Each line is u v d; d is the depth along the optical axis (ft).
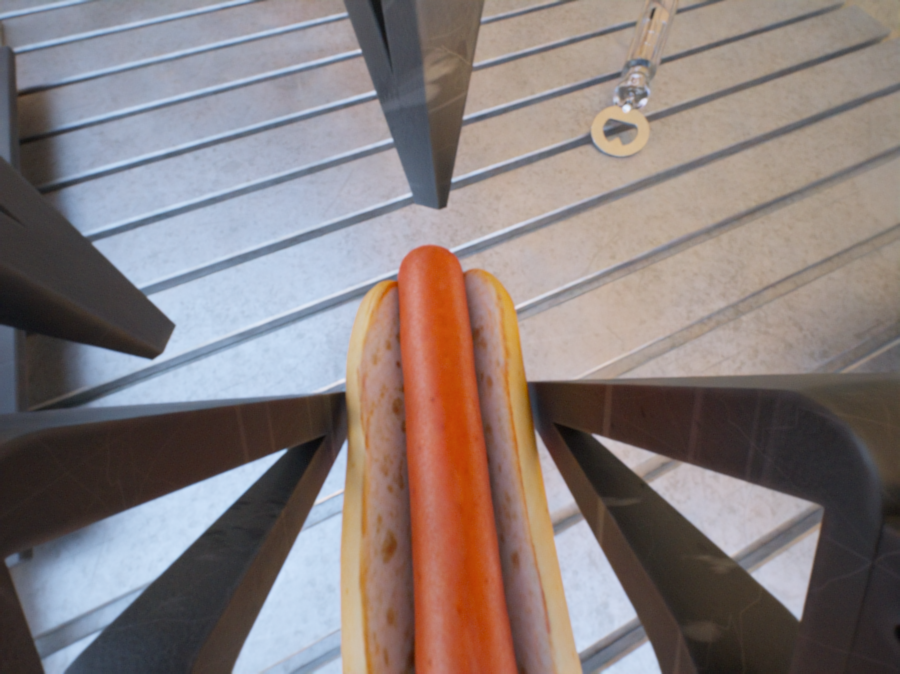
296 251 0.809
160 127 0.936
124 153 0.900
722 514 0.634
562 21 1.150
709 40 1.134
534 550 0.241
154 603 0.169
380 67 0.169
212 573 0.181
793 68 1.119
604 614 0.575
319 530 0.608
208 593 0.172
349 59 1.080
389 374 0.311
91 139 0.914
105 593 0.568
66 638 0.577
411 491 0.259
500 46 1.095
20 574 0.574
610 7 1.185
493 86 1.028
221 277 0.779
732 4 1.210
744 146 1.009
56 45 1.059
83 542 0.592
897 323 0.787
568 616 0.236
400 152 0.194
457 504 0.239
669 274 0.813
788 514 0.637
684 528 0.196
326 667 0.542
